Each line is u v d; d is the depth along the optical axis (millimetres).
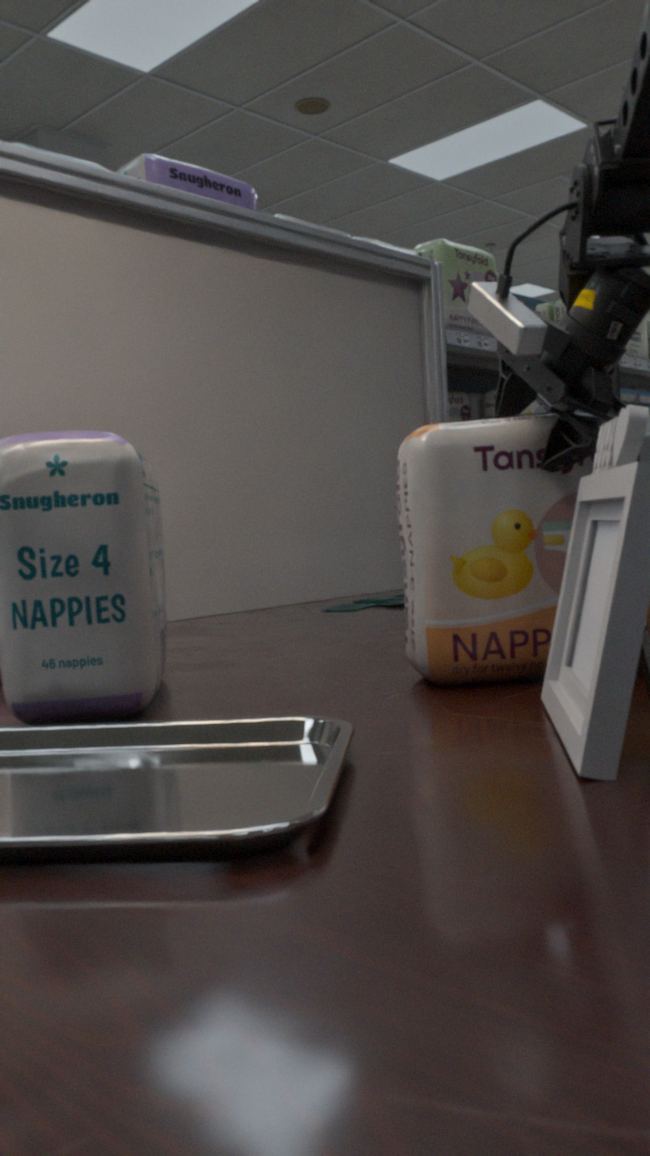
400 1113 247
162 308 1583
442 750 627
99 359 1495
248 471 1731
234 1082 265
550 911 367
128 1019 302
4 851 451
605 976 314
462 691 832
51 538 742
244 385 1720
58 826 504
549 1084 256
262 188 6443
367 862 429
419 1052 275
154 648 802
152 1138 242
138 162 1760
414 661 871
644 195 721
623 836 445
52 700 753
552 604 840
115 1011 308
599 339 776
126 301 1530
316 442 1861
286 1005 306
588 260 750
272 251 1765
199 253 1639
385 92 5094
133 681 767
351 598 1888
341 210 6989
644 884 388
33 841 436
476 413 2751
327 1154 233
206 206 1600
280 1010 303
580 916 361
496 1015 293
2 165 1329
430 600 835
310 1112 250
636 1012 290
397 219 7271
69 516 742
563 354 793
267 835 433
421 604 842
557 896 380
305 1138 239
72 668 753
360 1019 295
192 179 1822
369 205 6911
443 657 838
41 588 746
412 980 318
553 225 7607
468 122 5536
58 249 1439
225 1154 235
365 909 378
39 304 1417
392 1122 244
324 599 1886
